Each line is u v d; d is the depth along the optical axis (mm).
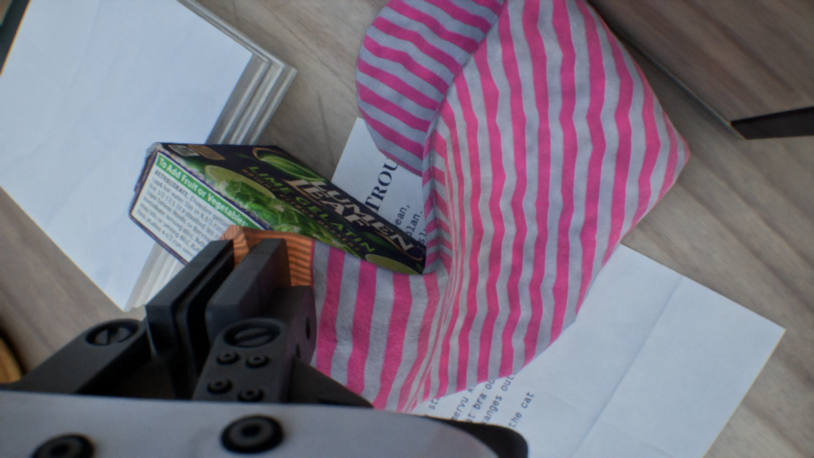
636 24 153
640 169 169
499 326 200
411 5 195
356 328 135
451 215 179
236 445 50
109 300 262
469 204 191
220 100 194
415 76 197
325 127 218
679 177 184
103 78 208
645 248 190
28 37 219
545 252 190
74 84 213
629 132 166
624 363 196
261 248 123
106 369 80
